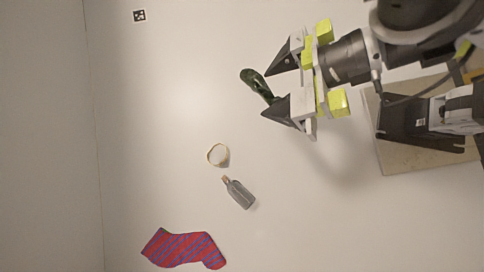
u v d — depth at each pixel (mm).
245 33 572
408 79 534
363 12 577
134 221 508
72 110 482
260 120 538
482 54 1347
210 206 511
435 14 156
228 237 500
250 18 578
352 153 525
